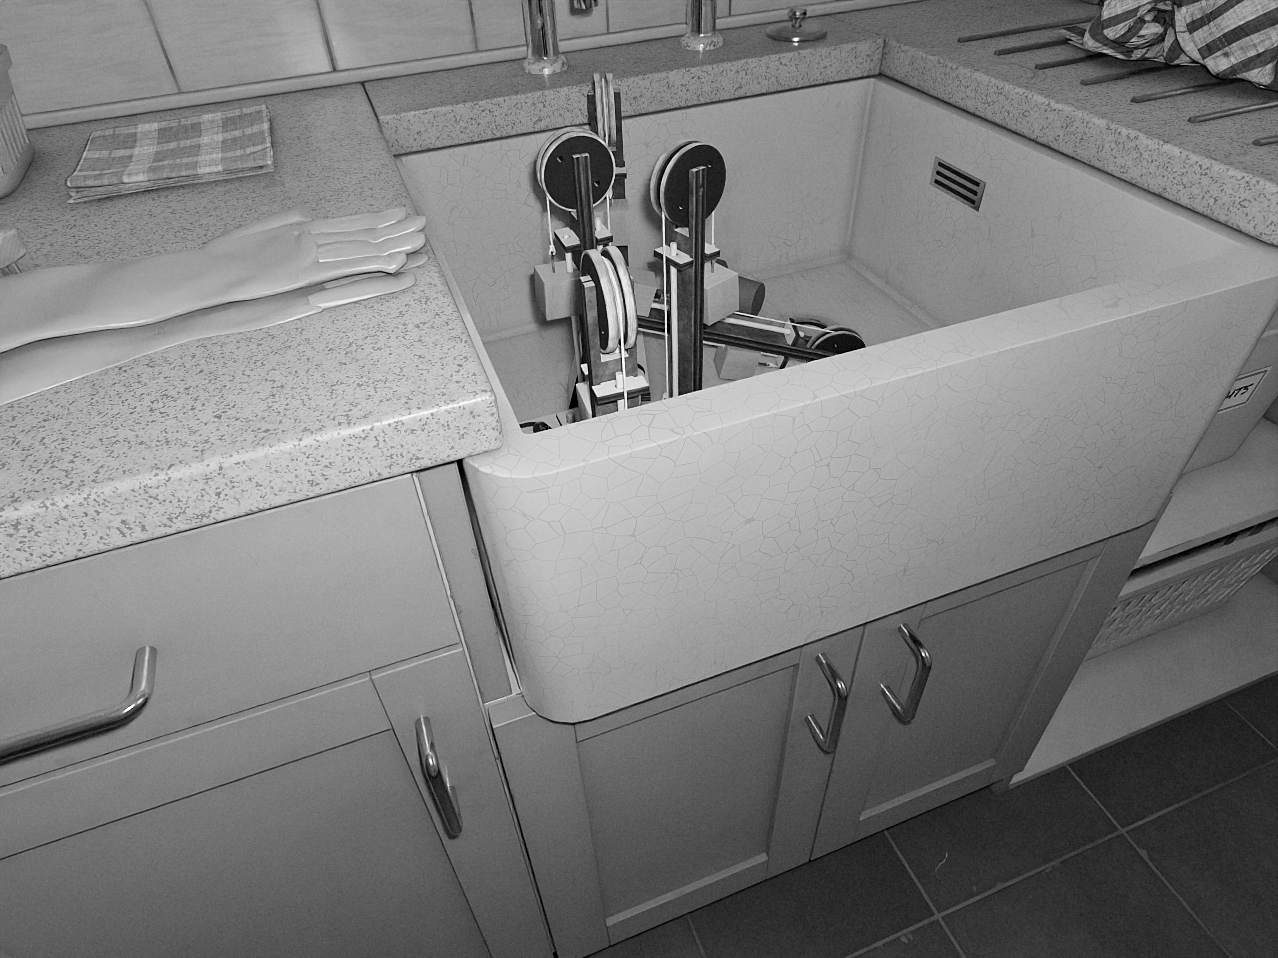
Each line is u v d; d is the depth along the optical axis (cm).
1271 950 99.6
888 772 93.5
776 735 77.8
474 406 40.9
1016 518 61.9
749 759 78.9
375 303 48.4
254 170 65.1
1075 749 118.7
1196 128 64.0
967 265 83.7
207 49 78.5
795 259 101.6
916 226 89.8
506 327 93.0
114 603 41.2
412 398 40.8
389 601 47.9
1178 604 124.6
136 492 37.2
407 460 41.4
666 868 87.8
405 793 61.9
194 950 64.8
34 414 41.2
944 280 87.6
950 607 72.8
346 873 65.8
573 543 46.0
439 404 40.4
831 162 95.1
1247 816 112.0
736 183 92.4
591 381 50.2
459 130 78.7
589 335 47.5
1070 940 101.4
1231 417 91.7
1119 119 66.3
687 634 55.8
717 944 102.8
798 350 79.8
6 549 36.6
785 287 99.0
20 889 53.1
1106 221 67.0
